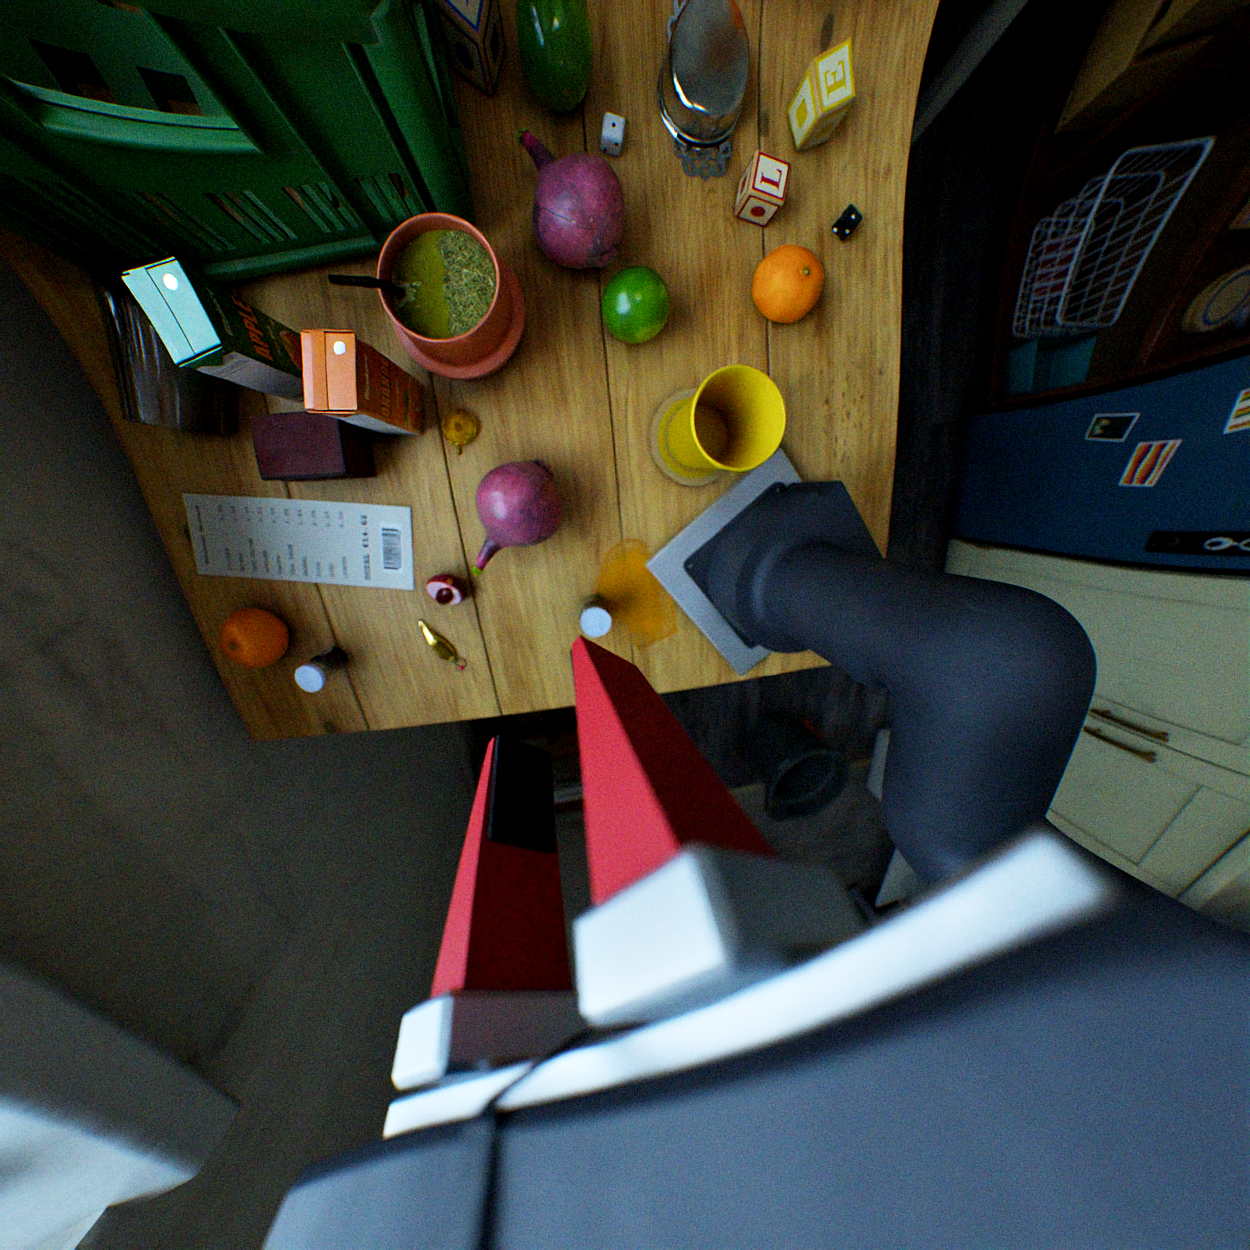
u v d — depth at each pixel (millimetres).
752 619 323
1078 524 799
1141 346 661
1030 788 137
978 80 813
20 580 238
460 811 1072
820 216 295
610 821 52
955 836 160
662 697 1300
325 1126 400
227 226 212
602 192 224
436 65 196
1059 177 754
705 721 1356
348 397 207
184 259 225
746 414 295
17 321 258
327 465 274
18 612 235
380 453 321
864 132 276
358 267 270
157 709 315
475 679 403
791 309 287
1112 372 878
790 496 316
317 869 488
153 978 275
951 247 927
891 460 379
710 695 1322
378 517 337
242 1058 327
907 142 281
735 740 1404
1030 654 126
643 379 328
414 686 397
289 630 360
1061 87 744
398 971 612
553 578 378
